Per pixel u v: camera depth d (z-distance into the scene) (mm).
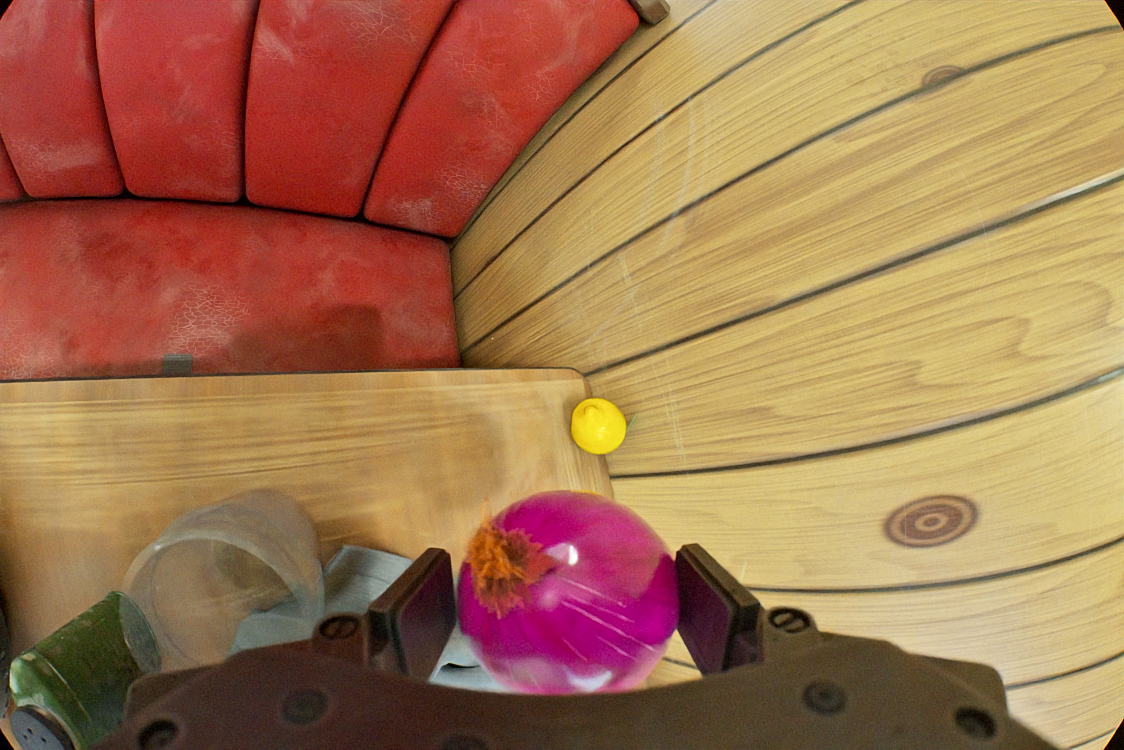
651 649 63
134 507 81
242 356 336
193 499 111
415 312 565
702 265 290
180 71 116
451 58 276
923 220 136
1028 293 78
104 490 68
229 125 218
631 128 336
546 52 298
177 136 178
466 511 244
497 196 567
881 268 169
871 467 179
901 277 158
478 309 617
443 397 259
